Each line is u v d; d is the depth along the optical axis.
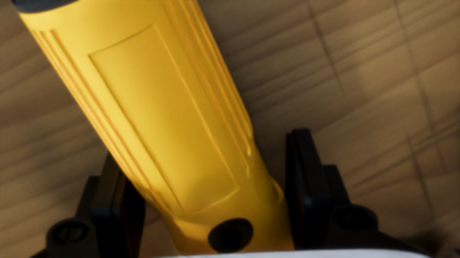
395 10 0.184
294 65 0.185
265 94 0.188
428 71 0.198
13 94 0.169
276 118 0.193
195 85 0.132
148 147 0.137
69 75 0.129
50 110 0.174
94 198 0.142
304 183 0.146
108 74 0.124
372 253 0.102
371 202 0.221
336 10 0.179
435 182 0.223
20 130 0.175
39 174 0.183
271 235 0.163
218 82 0.139
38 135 0.177
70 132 0.179
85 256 0.125
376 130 0.205
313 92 0.192
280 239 0.167
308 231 0.145
